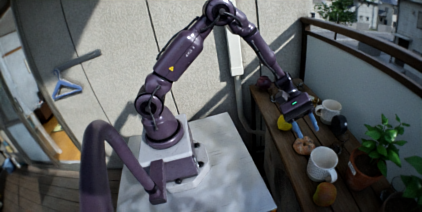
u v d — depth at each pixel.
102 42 0.875
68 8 0.710
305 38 0.914
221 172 0.586
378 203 0.324
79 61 0.906
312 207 0.401
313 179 0.466
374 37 0.411
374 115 0.486
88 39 0.848
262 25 0.909
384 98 0.425
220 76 1.073
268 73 1.081
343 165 0.487
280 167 0.806
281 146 0.629
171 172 0.490
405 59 0.288
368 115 0.521
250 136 1.381
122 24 0.836
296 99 0.458
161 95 0.426
